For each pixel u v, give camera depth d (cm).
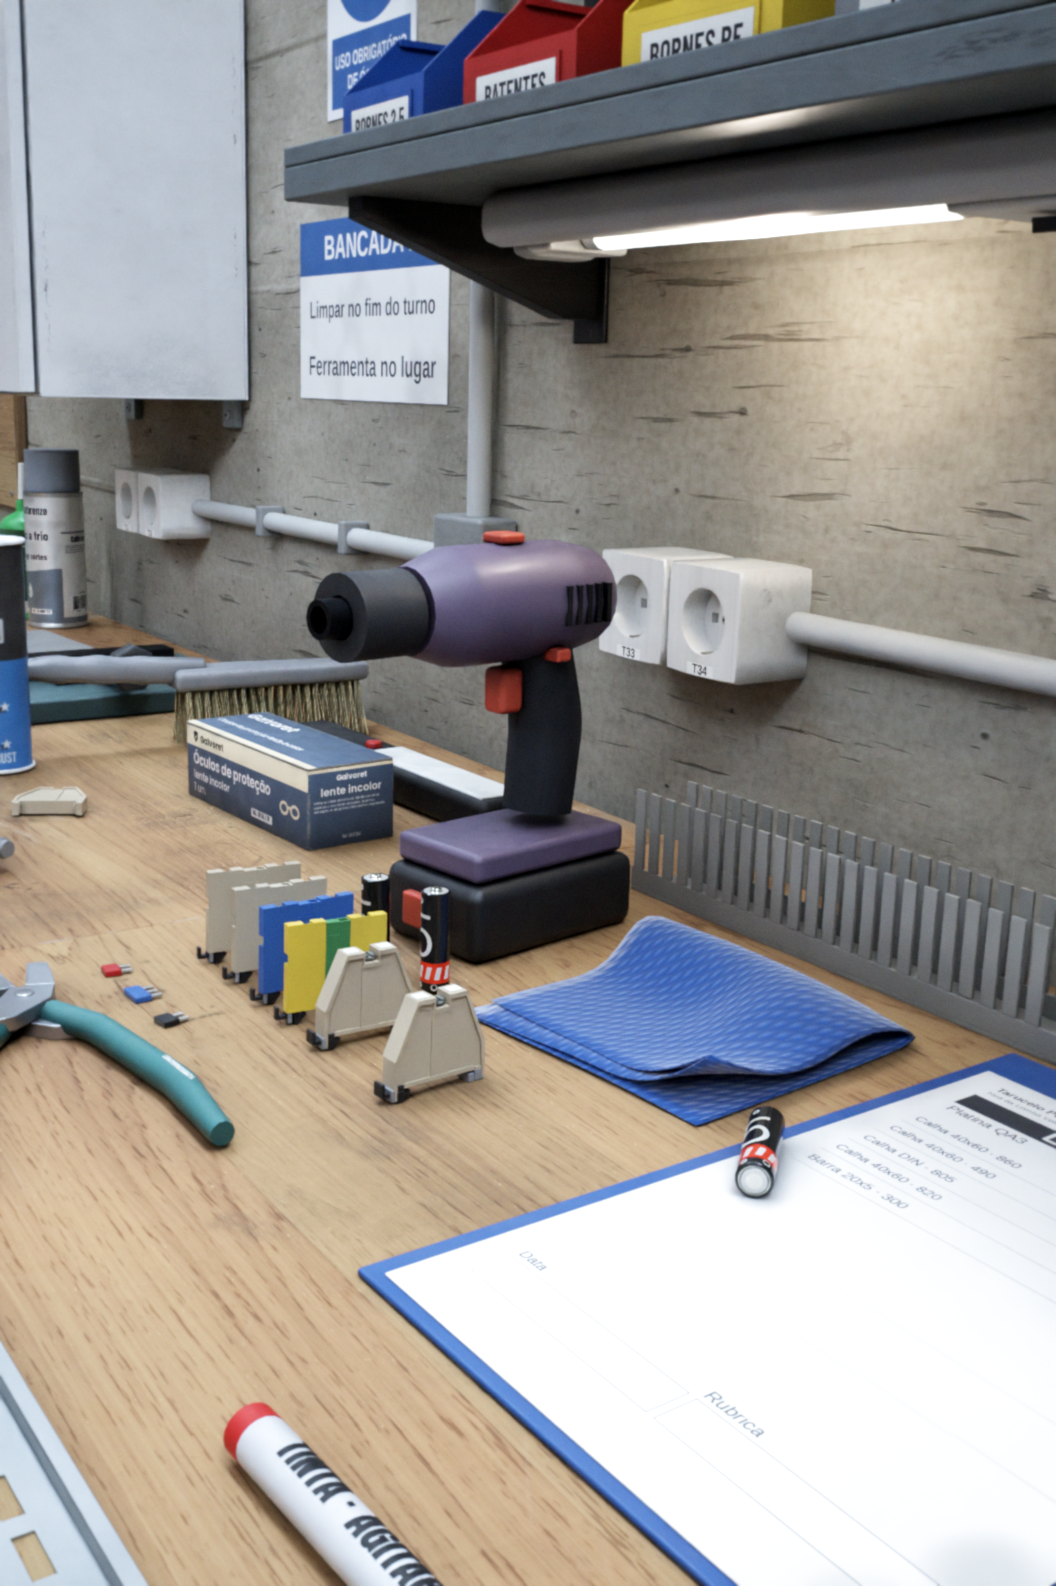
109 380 147.5
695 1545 40.0
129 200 145.0
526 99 78.2
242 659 164.6
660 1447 43.7
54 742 126.4
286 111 143.2
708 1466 42.9
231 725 109.5
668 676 106.3
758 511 97.2
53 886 91.1
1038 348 78.9
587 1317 49.7
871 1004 76.8
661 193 79.2
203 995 75.7
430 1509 41.5
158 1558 39.5
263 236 149.8
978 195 64.0
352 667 130.8
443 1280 51.6
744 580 91.2
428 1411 45.5
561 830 84.5
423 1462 43.3
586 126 74.5
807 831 96.7
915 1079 68.5
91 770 117.8
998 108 61.5
